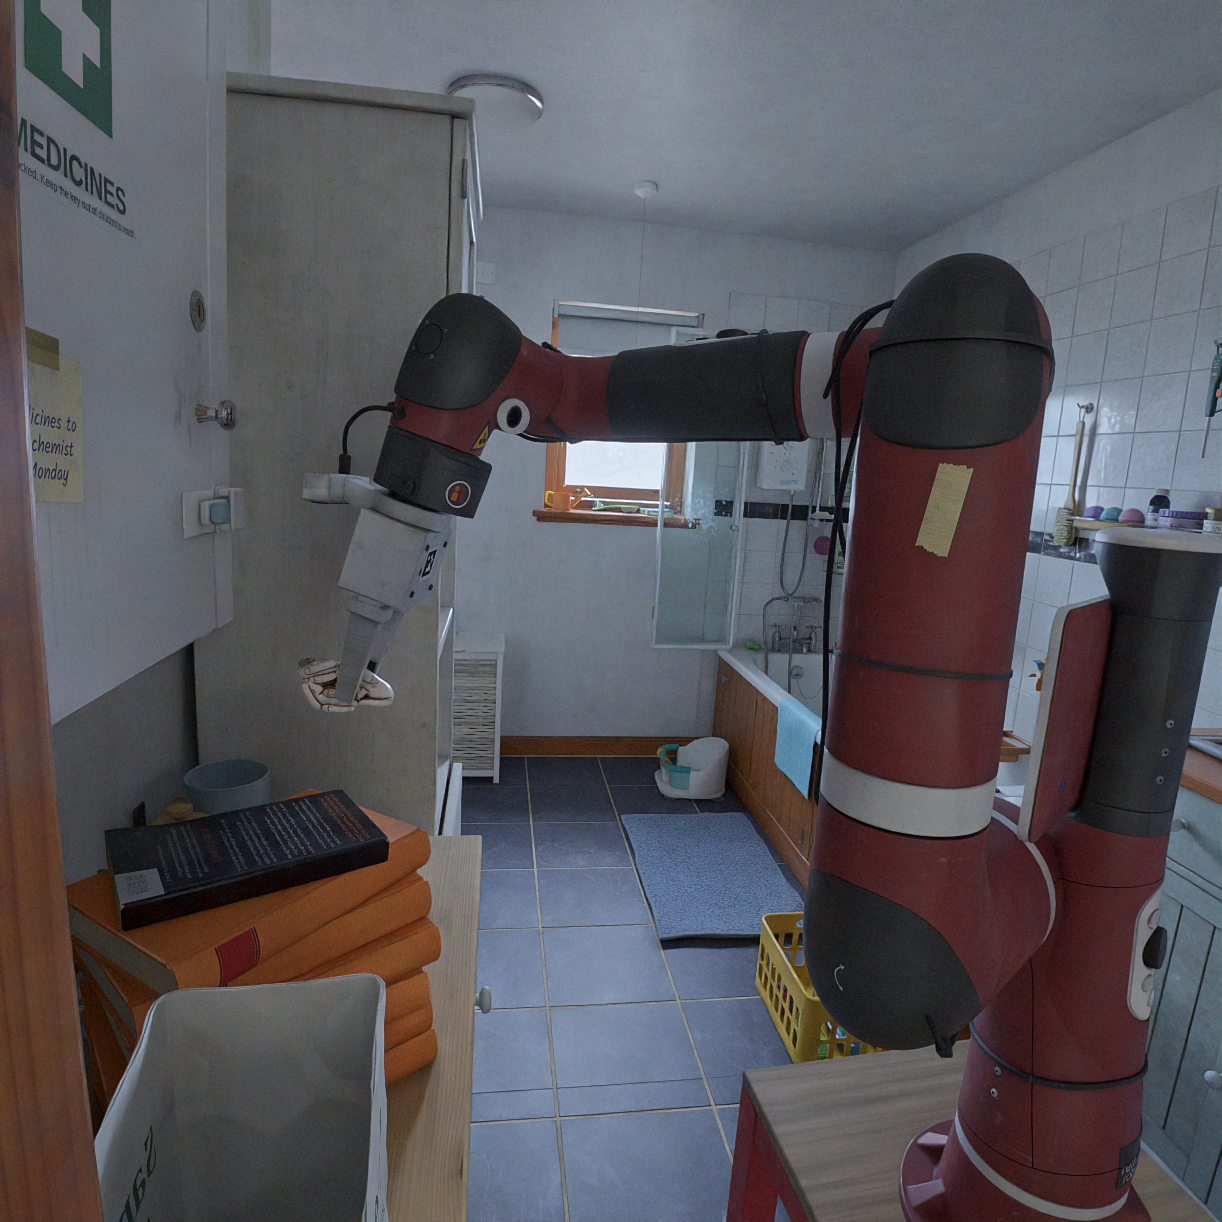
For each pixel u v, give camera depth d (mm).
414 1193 513
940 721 432
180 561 546
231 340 902
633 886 2496
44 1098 123
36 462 366
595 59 1932
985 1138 601
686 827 2905
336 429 939
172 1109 381
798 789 2627
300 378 922
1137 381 2064
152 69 464
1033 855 560
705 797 3177
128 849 532
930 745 435
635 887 2491
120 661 460
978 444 415
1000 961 489
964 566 422
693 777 3154
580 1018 1874
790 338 628
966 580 423
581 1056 1749
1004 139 2216
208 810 859
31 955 120
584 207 3080
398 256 913
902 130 2213
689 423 679
